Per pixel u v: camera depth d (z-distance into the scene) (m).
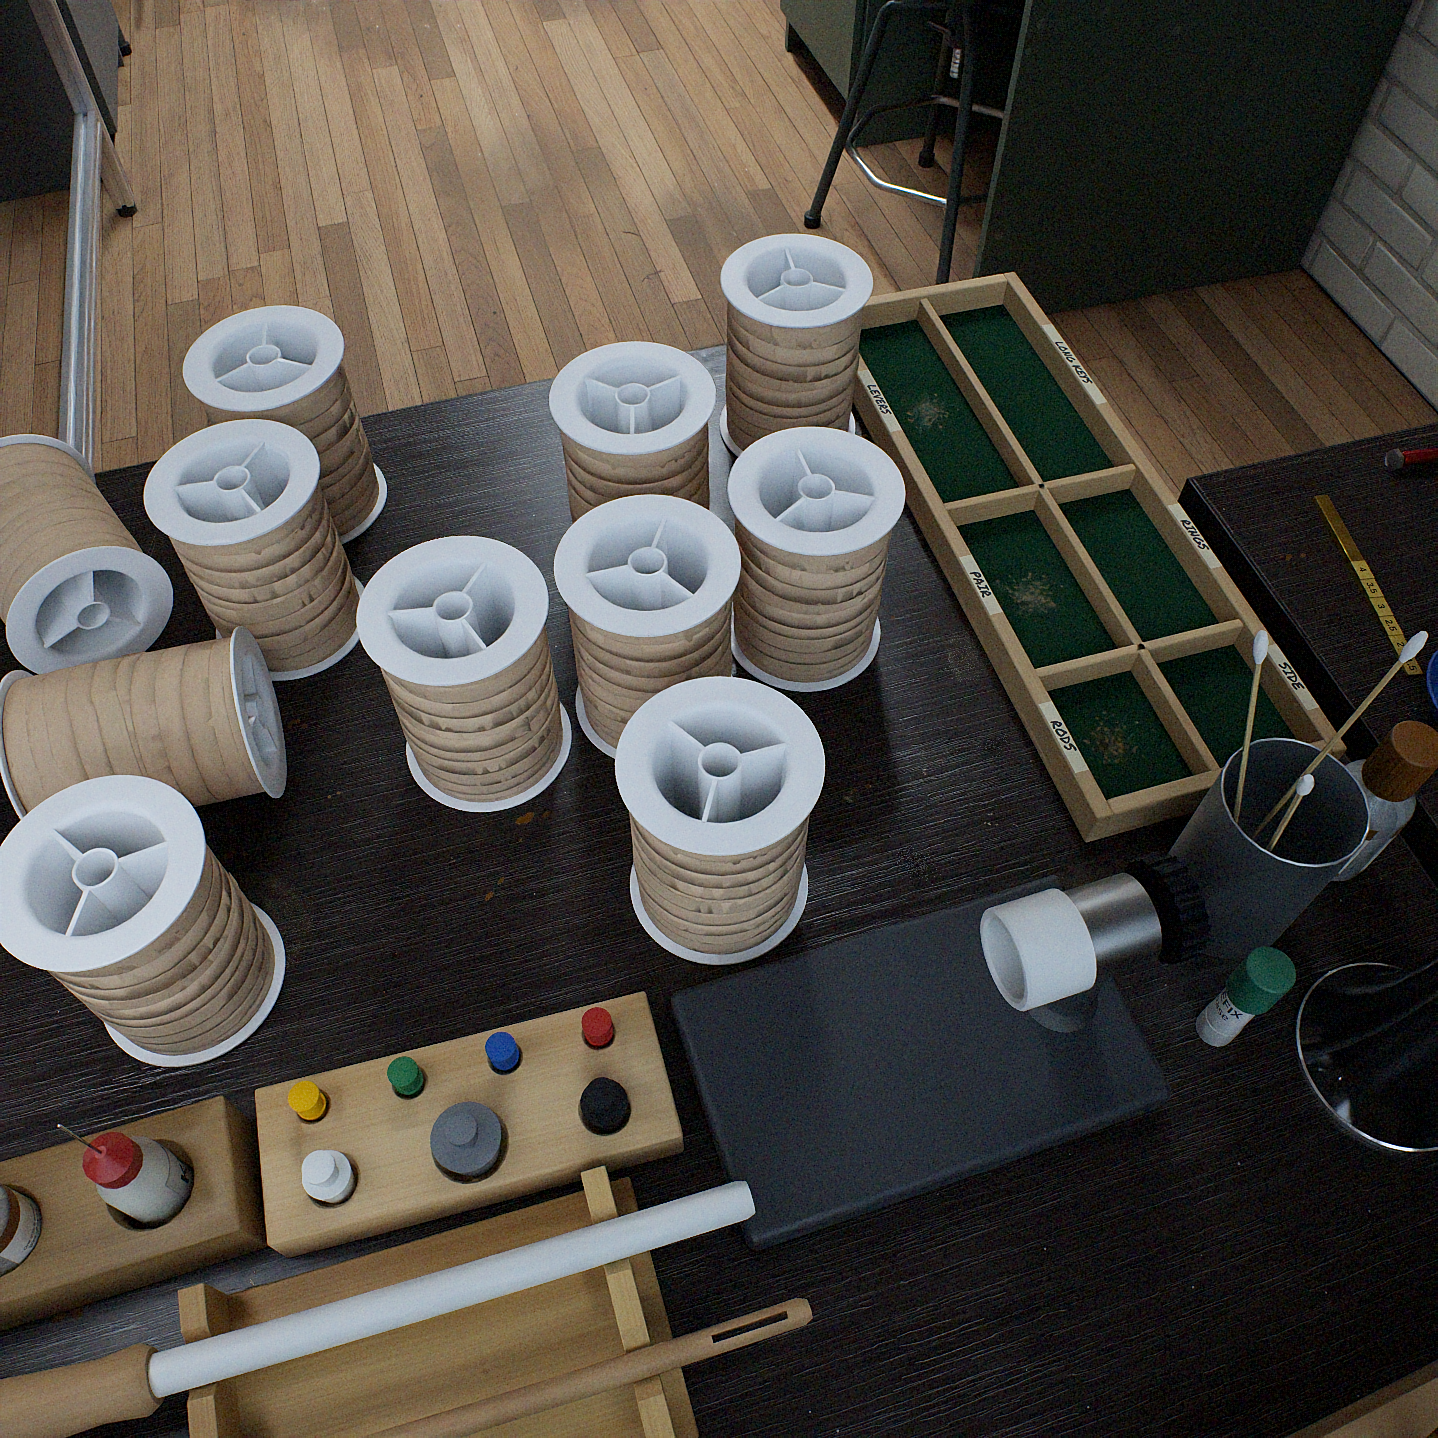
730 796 0.447
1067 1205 0.445
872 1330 0.421
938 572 0.620
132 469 0.661
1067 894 0.415
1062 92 1.769
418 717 0.491
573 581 0.488
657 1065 0.451
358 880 0.520
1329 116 1.946
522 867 0.524
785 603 0.532
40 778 0.479
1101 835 0.530
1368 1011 0.454
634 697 0.514
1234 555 0.638
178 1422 0.402
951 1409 0.407
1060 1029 0.463
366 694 0.575
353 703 0.572
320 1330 0.386
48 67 2.163
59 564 0.522
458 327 2.099
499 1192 0.433
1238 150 1.951
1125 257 2.071
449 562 0.495
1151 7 1.695
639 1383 0.388
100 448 1.929
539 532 0.634
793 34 2.622
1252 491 0.655
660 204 2.311
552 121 2.483
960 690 0.578
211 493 0.524
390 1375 0.405
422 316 2.117
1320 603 0.610
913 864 0.526
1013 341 0.717
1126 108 1.824
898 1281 0.430
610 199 2.320
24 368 2.043
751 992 0.472
